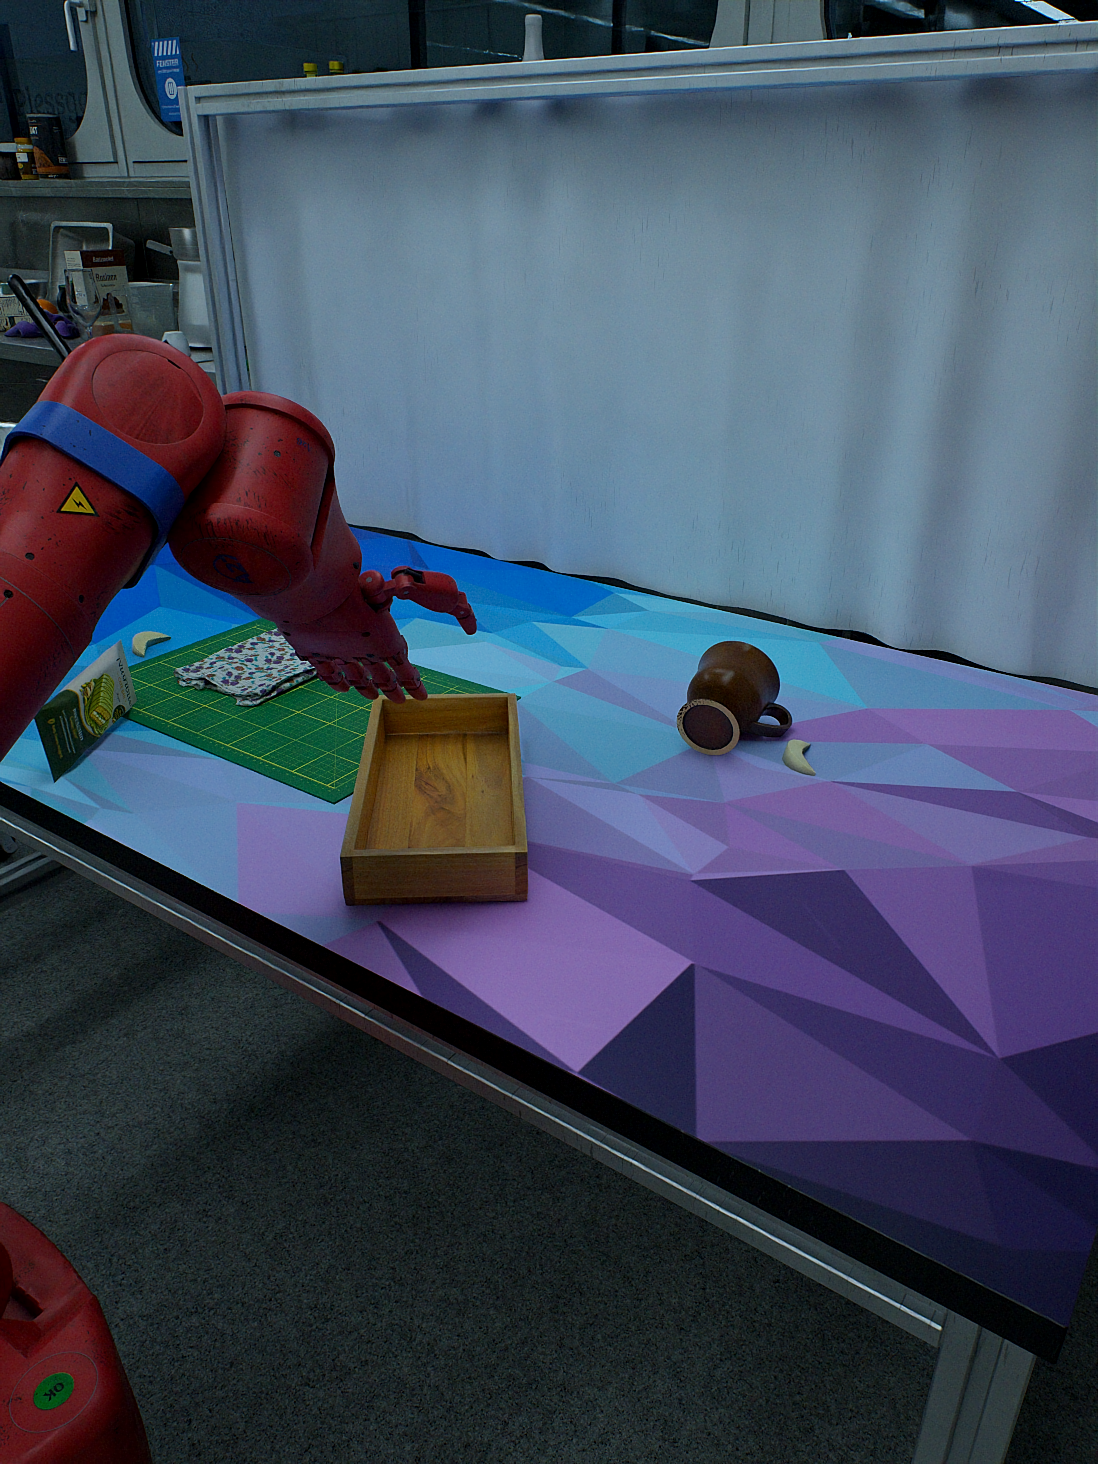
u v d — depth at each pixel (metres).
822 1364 1.272
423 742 1.131
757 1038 0.754
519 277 1.548
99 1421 0.848
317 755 1.125
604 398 1.546
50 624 0.499
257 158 1.757
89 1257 1.394
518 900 0.895
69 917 2.047
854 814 1.029
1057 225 1.145
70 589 0.509
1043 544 1.262
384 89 1.503
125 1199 1.475
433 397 1.709
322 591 0.645
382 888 0.879
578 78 1.336
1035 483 1.243
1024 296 1.193
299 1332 1.304
